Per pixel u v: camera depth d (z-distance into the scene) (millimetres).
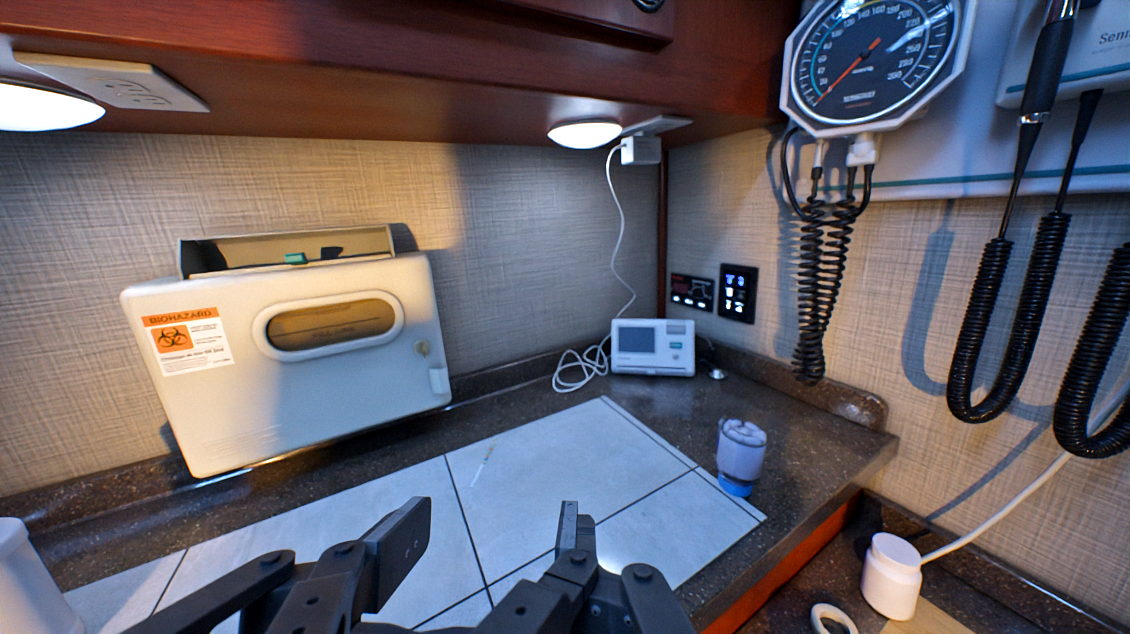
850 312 580
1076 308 386
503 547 402
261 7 261
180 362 420
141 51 244
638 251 898
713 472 499
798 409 634
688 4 450
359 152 565
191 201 481
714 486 470
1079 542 412
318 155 540
